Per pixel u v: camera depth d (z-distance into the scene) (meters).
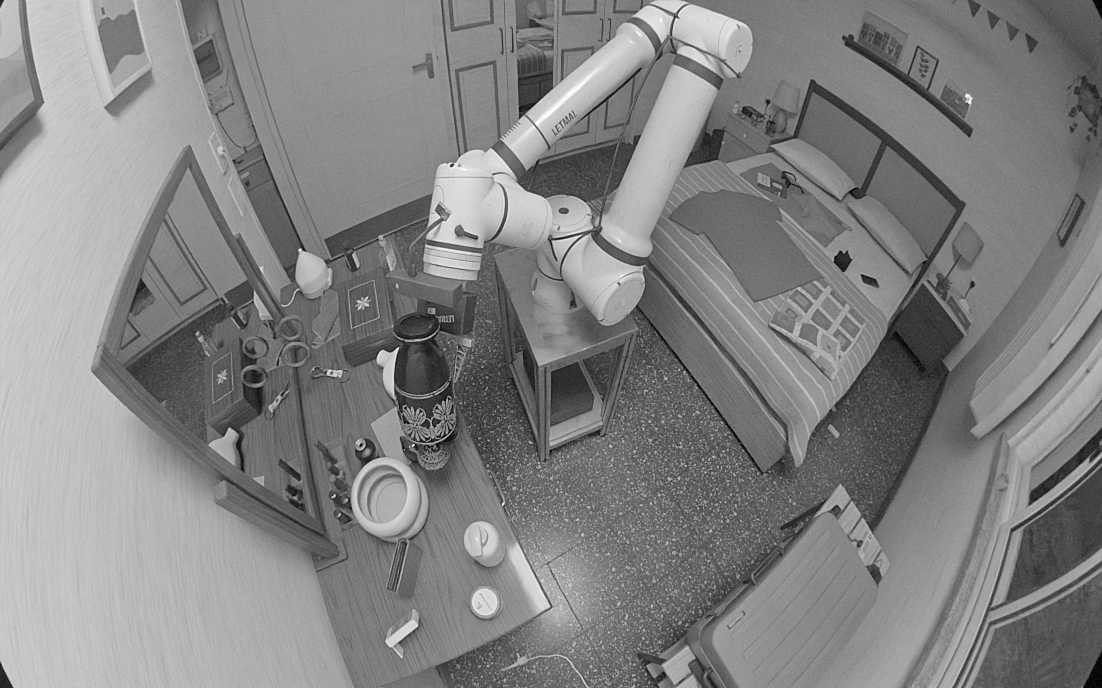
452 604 0.671
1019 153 0.815
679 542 1.455
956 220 1.440
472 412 1.805
